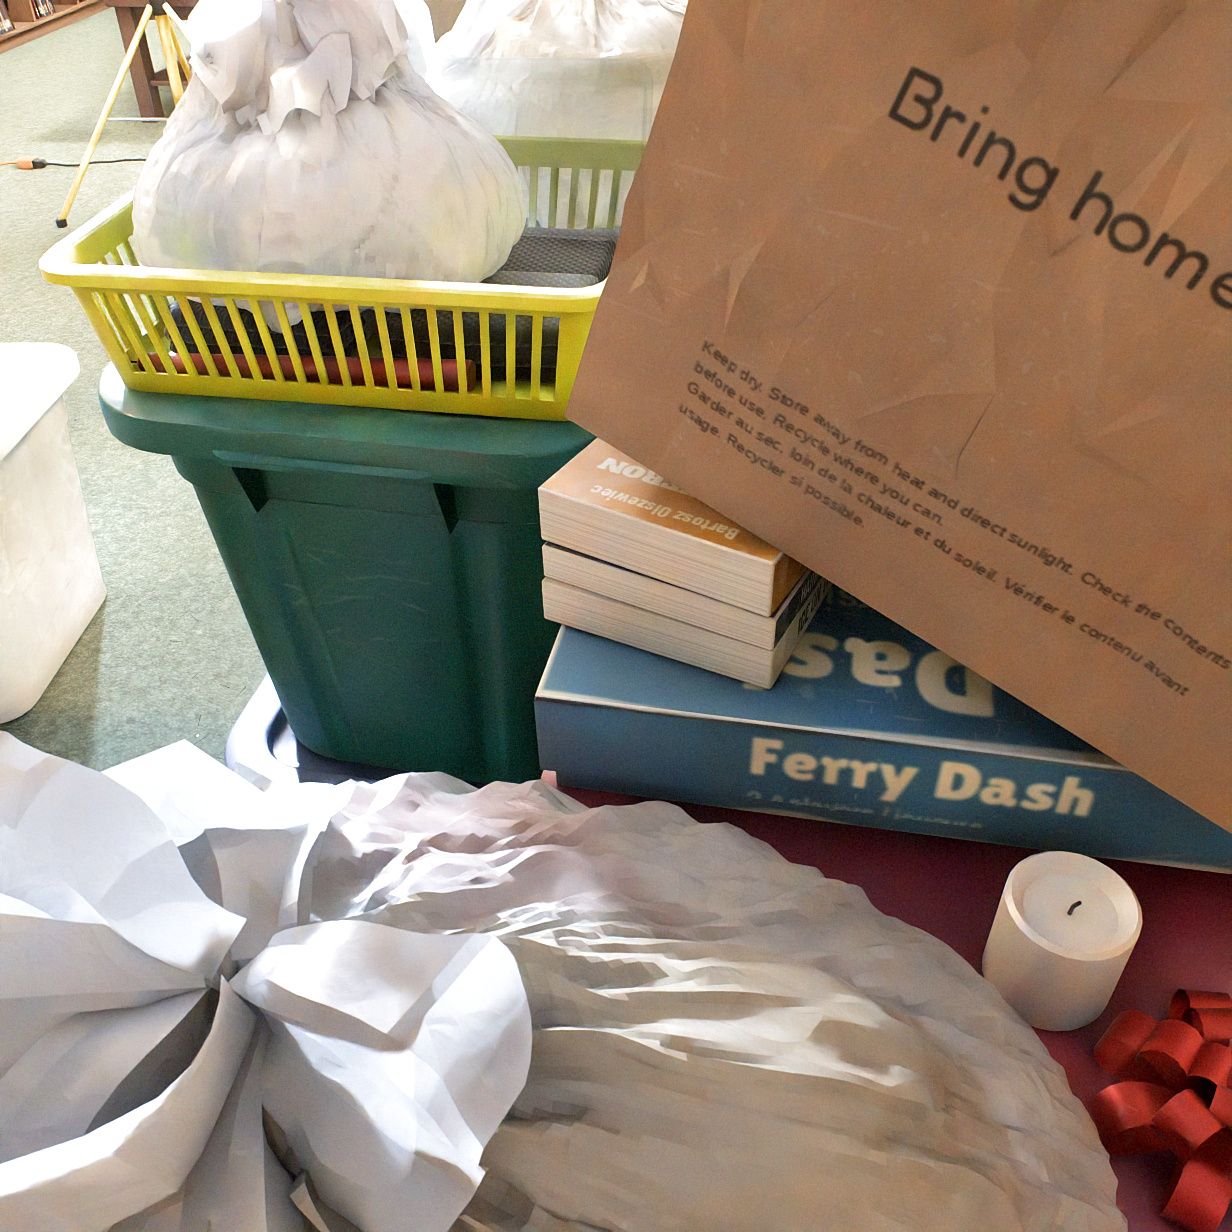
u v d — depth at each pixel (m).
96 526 2.078
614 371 0.436
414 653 0.953
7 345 1.715
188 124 0.770
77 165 3.663
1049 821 0.471
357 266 0.751
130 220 0.837
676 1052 0.251
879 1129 0.259
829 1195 0.242
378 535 0.872
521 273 0.857
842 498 0.412
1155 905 0.481
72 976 0.229
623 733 0.486
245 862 0.266
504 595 0.887
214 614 1.877
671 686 0.485
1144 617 0.380
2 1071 0.239
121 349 0.794
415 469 0.766
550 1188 0.235
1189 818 0.455
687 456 0.441
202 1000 0.237
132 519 2.093
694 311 0.402
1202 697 0.383
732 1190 0.236
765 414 0.408
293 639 0.976
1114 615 0.384
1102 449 0.348
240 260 0.748
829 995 0.289
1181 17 0.283
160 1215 0.219
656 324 0.413
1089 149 0.306
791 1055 0.262
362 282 0.712
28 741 1.657
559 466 0.756
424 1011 0.224
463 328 0.788
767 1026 0.269
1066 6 0.294
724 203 0.373
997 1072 0.314
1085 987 0.417
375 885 0.309
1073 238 0.320
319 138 0.726
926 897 0.487
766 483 0.427
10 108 4.250
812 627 0.514
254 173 0.722
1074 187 0.312
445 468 0.760
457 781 0.409
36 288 2.918
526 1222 0.236
